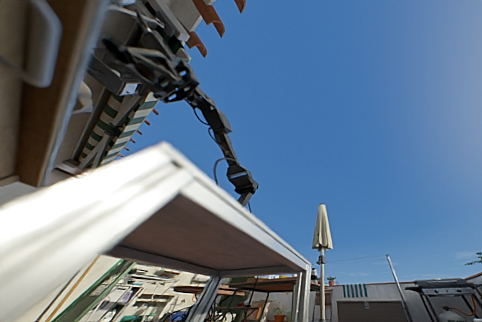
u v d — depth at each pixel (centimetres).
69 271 8.2
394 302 196.5
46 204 7.9
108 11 70.0
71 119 112.4
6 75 16.3
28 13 13.7
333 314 269.1
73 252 8.4
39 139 24.3
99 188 9.8
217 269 59.9
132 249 38.2
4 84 16.9
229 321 267.0
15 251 7.3
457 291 174.6
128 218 10.8
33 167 29.4
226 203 20.3
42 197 7.9
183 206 17.2
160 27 82.0
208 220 19.9
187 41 95.0
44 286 7.5
